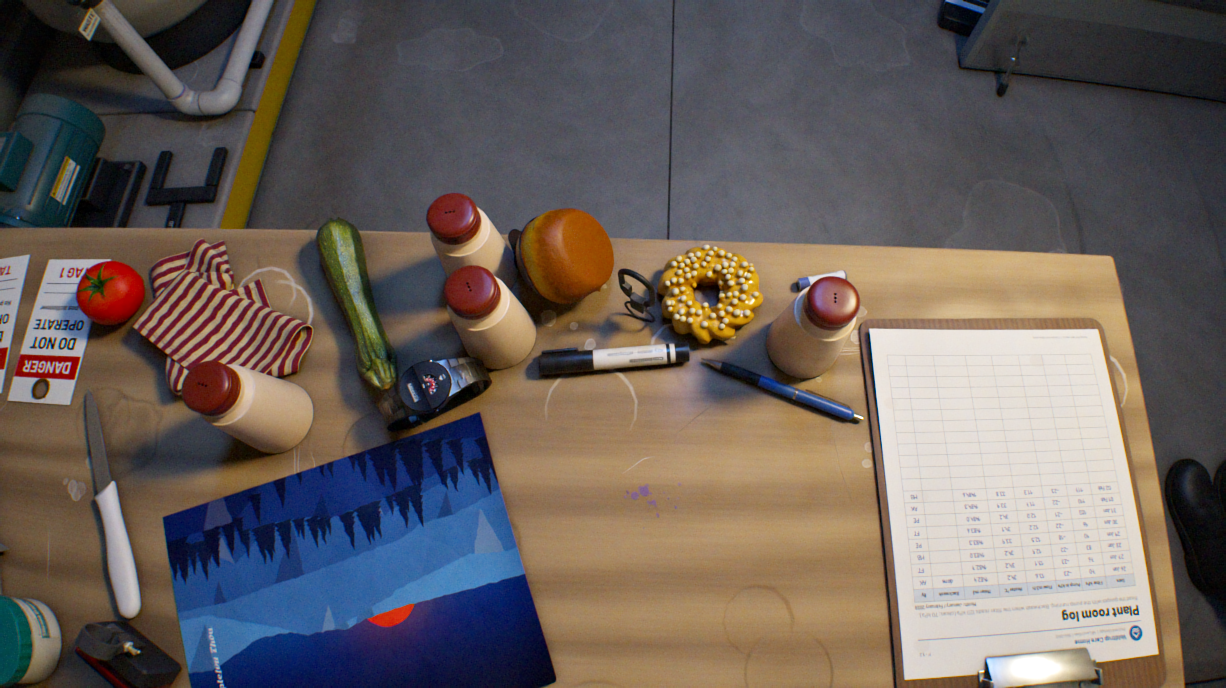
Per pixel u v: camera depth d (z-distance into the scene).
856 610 0.496
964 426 0.545
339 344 0.568
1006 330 0.576
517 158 1.692
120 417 0.540
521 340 0.540
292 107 1.748
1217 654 1.269
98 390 0.549
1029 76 1.819
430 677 0.474
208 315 0.560
